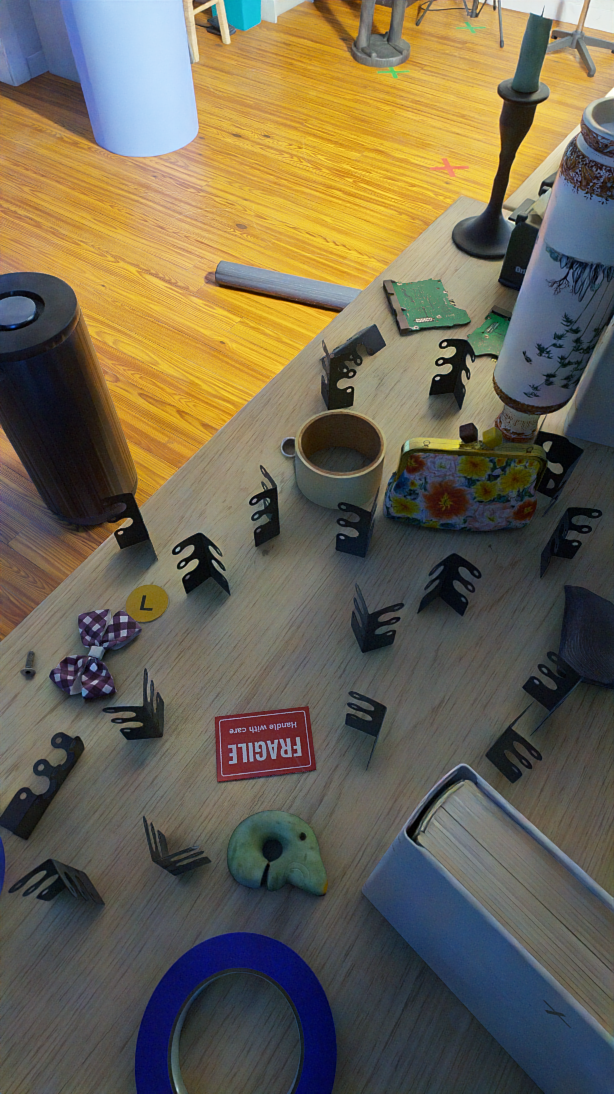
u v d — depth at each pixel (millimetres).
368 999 417
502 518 589
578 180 450
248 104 2981
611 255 478
